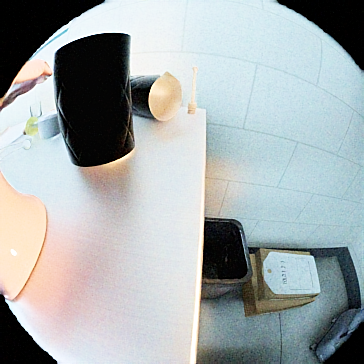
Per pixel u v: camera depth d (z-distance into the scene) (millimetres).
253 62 319
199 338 627
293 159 501
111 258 90
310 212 670
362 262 674
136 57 329
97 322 60
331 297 735
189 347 57
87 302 67
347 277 790
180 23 259
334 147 437
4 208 59
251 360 516
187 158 186
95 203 122
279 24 211
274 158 510
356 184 520
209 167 562
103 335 55
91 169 157
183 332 63
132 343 55
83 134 130
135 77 253
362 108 294
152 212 121
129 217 115
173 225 114
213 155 529
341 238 818
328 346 313
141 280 82
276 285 646
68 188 132
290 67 304
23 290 54
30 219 84
